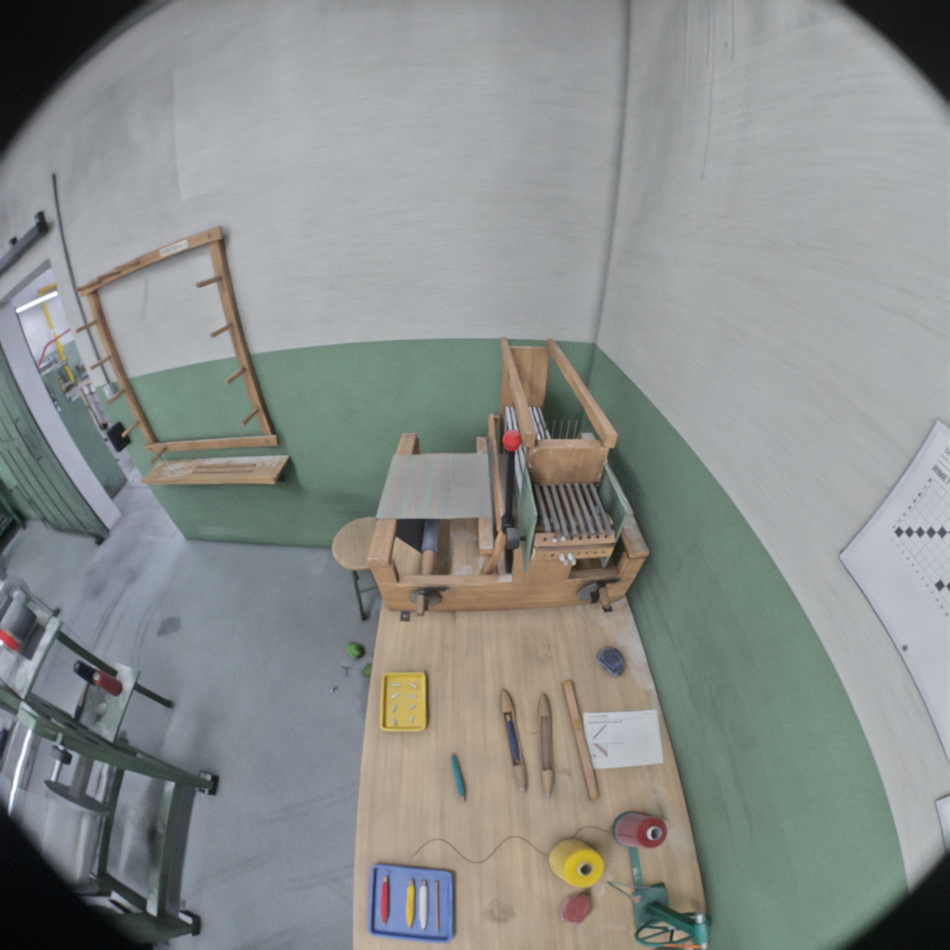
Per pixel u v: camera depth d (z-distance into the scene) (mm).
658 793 553
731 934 196
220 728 1060
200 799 768
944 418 167
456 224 970
